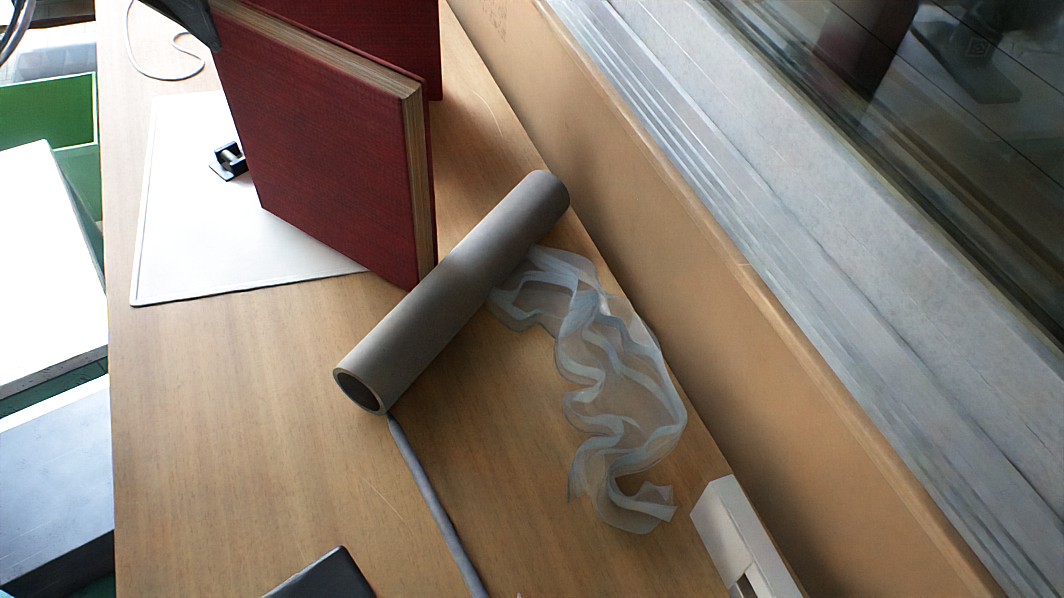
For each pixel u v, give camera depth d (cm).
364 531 48.1
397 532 48.2
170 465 50.1
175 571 45.6
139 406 52.8
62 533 88.5
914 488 38.9
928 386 36.6
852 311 40.4
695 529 49.9
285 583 43.1
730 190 48.7
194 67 80.4
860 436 41.5
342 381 53.3
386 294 61.4
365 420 53.5
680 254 58.3
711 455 53.8
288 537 47.5
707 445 54.3
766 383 51.3
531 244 62.6
